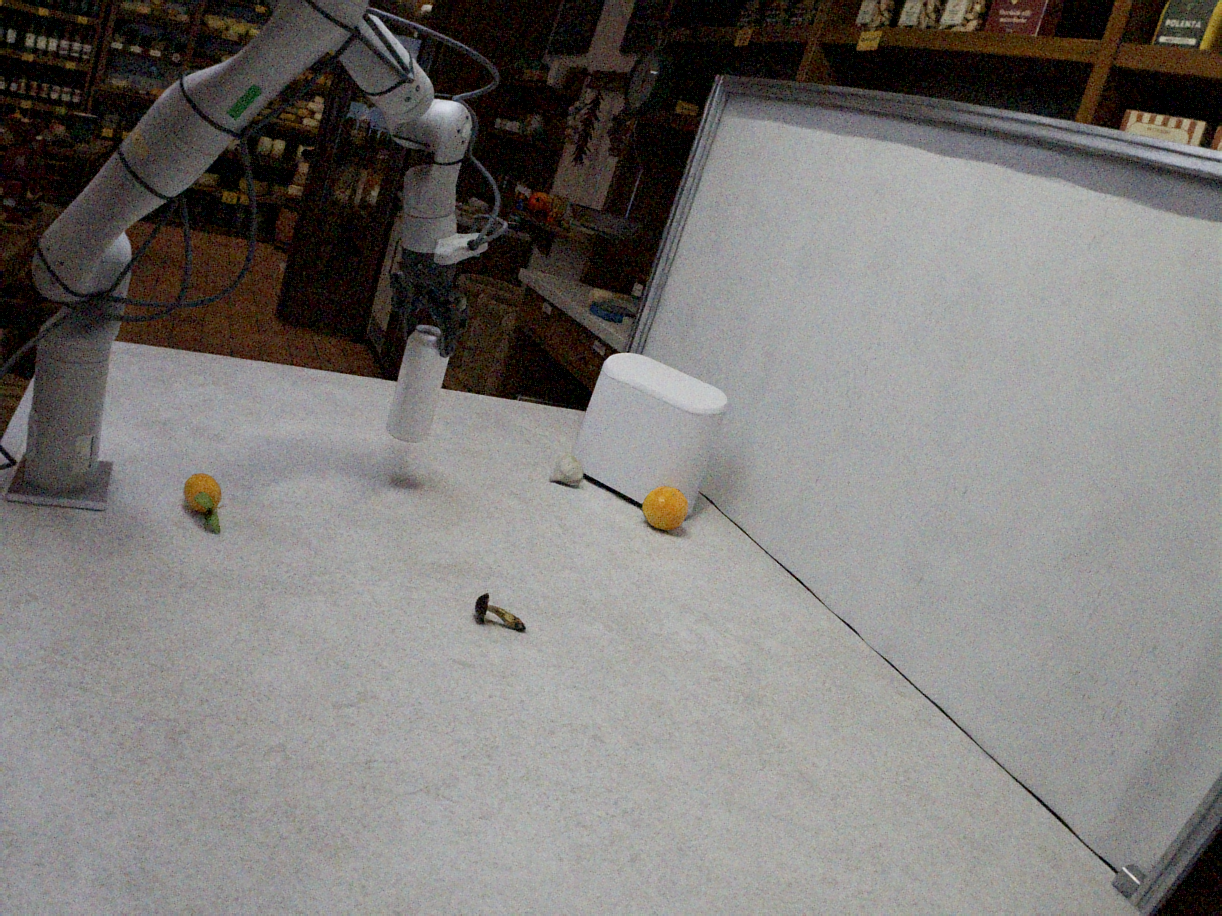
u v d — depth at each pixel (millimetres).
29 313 2399
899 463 1301
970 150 1218
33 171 1914
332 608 956
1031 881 848
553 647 1032
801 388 1519
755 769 919
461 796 745
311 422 1452
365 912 591
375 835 667
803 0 2208
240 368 1592
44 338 883
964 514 1188
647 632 1139
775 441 1567
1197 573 875
